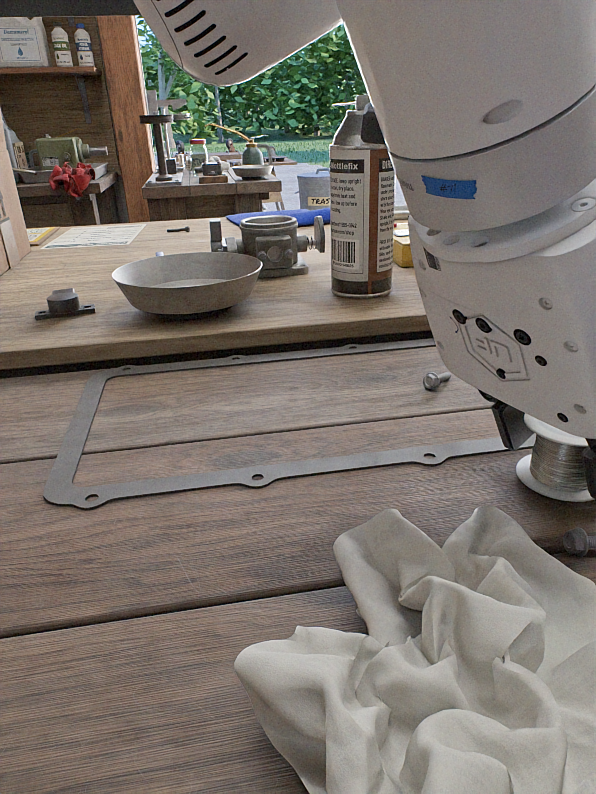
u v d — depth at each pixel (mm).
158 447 386
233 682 223
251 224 694
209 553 289
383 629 226
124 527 310
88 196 2223
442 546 288
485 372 279
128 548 295
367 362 506
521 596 224
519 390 265
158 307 538
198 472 357
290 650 197
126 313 593
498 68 164
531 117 173
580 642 231
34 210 2228
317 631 200
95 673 228
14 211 842
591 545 274
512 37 159
